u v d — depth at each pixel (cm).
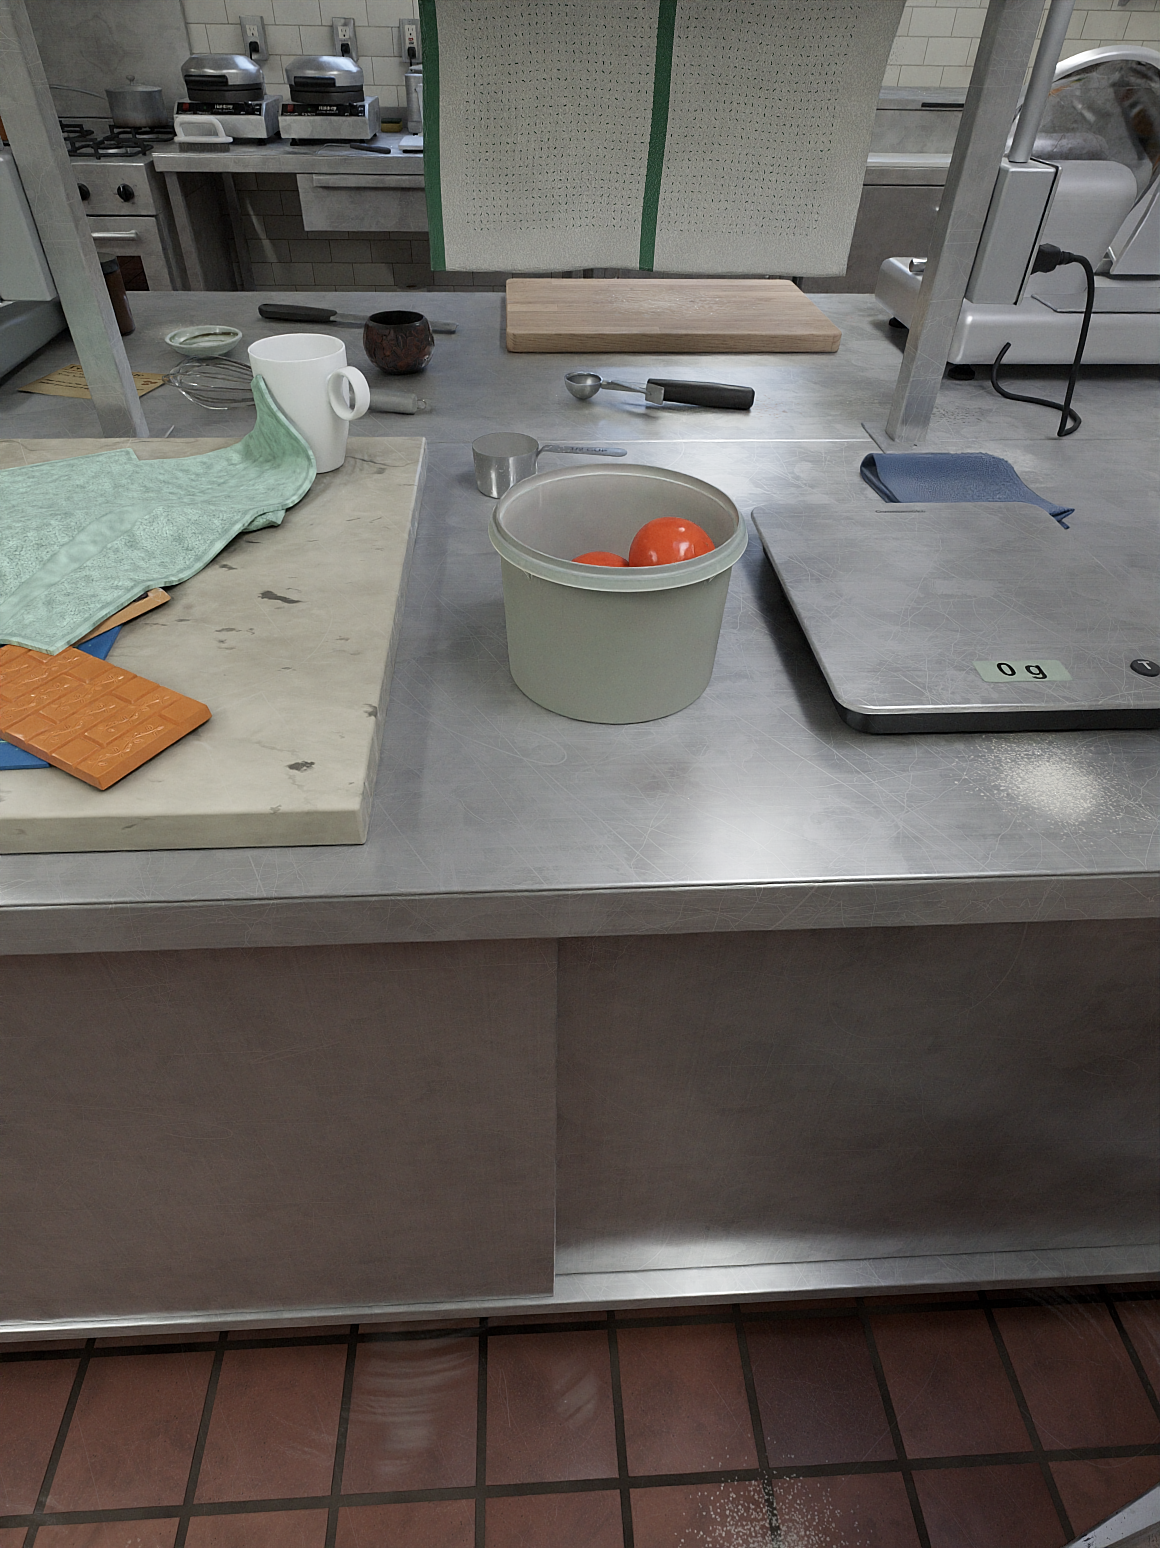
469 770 56.4
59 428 98.8
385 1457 103.4
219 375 113.1
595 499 65.0
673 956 63.2
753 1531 98.9
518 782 55.7
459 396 108.6
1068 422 105.0
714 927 52.2
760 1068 73.5
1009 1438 105.7
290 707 56.0
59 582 63.4
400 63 309.6
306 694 57.1
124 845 50.2
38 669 56.5
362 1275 91.3
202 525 70.2
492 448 89.0
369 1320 97.9
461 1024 63.4
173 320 131.4
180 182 271.7
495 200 82.3
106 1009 60.1
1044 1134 83.8
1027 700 57.0
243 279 343.7
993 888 51.2
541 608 55.9
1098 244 109.2
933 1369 110.9
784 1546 98.0
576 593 53.7
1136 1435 106.1
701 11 73.9
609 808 54.0
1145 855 51.7
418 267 350.5
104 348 88.1
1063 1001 69.5
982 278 86.6
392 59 308.8
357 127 274.4
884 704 56.5
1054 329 110.4
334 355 76.7
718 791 55.3
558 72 75.8
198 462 81.2
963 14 309.1
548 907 50.3
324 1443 104.3
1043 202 82.7
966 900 51.8
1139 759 58.3
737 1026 69.3
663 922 51.7
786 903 51.1
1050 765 57.7
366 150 267.4
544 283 141.2
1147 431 103.2
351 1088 68.1
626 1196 87.6
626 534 66.7
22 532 64.8
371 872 49.8
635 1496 101.1
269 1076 66.4
